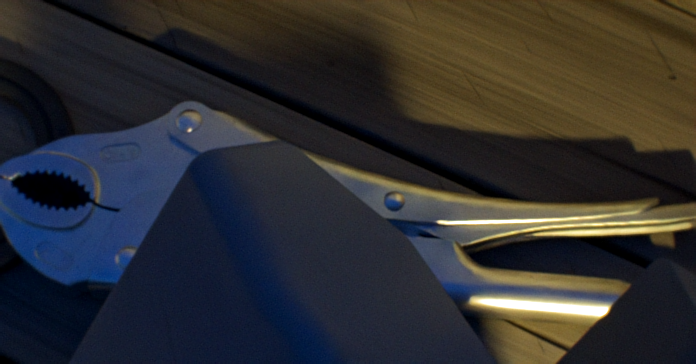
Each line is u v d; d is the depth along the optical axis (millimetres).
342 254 141
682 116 398
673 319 191
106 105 398
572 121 396
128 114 396
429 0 417
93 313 365
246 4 416
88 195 363
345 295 133
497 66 405
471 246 364
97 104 398
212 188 146
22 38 410
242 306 133
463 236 361
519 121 396
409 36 410
